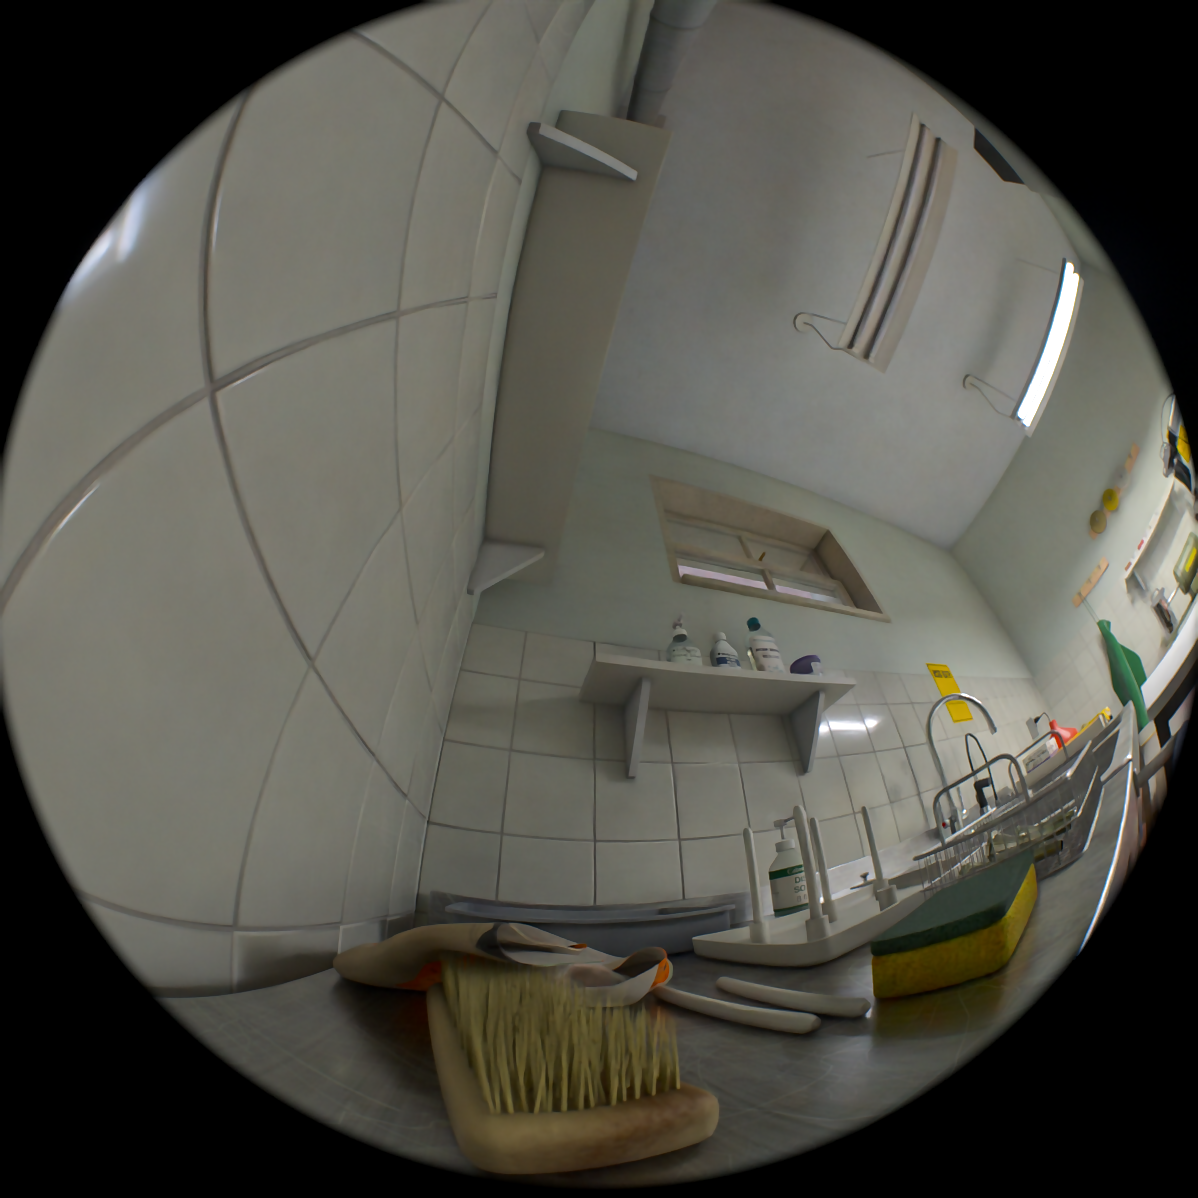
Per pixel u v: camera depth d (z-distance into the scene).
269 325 0.083
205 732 0.084
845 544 1.611
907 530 2.167
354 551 0.211
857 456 1.817
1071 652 1.072
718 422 1.746
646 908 0.452
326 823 0.178
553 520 0.742
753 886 0.274
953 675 1.112
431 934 0.097
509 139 0.180
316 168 0.053
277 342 0.091
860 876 0.474
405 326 0.192
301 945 0.108
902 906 0.154
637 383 1.620
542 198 0.344
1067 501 1.148
